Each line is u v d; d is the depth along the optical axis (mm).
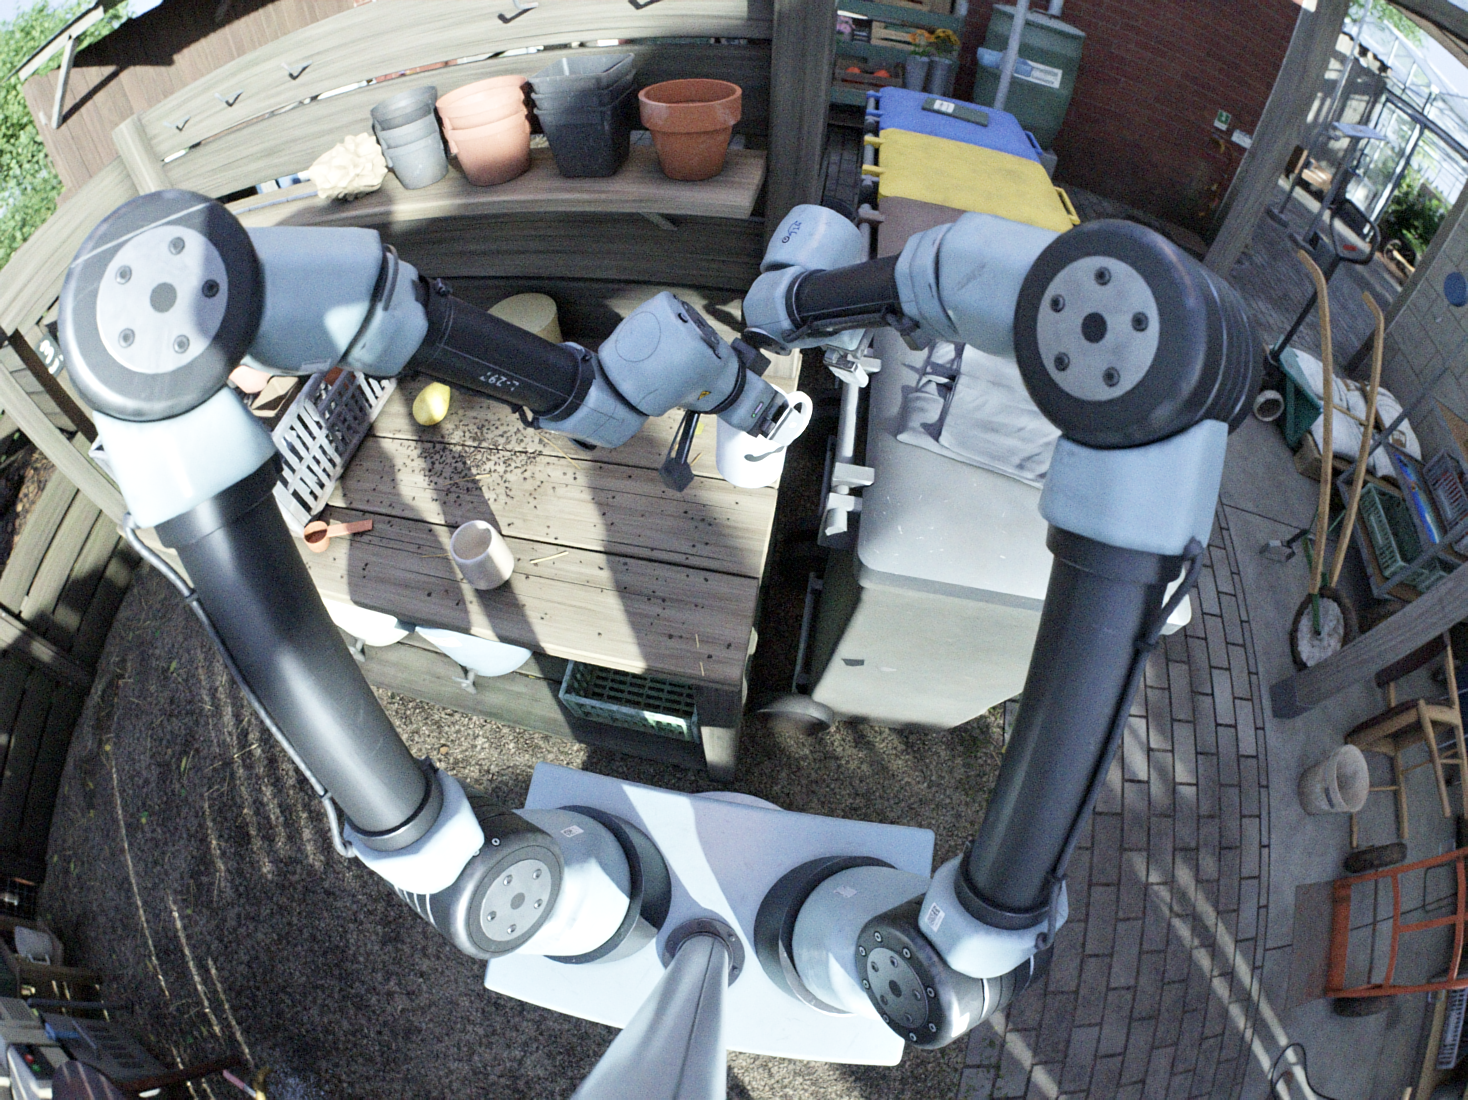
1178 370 195
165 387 178
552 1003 542
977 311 301
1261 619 1666
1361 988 870
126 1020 891
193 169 632
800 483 1894
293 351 249
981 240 292
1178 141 2600
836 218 509
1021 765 319
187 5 1242
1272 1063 916
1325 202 2967
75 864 1122
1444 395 1628
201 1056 918
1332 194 2853
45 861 1086
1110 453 237
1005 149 1379
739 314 881
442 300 323
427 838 363
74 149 1121
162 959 1051
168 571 231
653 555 773
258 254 208
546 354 412
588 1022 1159
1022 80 2271
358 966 1170
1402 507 1543
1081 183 3169
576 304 910
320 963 1158
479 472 838
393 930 1231
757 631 1504
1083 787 299
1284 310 2762
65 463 618
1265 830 1314
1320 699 1324
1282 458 2058
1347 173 2576
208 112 536
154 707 1460
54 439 581
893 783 1456
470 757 1470
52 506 1229
